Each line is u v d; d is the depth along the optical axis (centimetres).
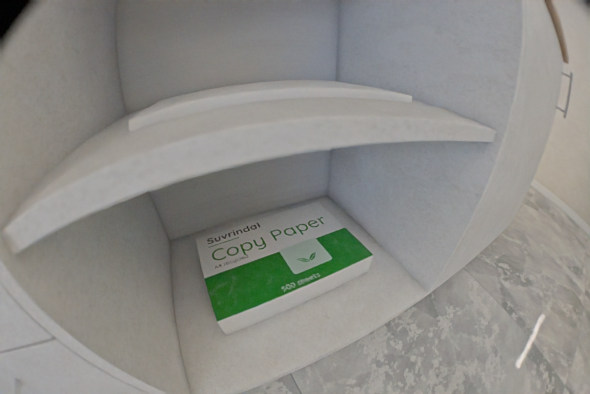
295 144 10.7
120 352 14.1
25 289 5.1
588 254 64.0
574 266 57.9
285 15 30.1
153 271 32.0
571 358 28.6
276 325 35.8
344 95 18.9
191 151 8.5
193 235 52.2
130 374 13.9
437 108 23.2
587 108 48.2
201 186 46.9
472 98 20.9
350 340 33.9
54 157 9.3
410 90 29.5
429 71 24.7
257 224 47.6
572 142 75.7
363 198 51.9
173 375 23.2
